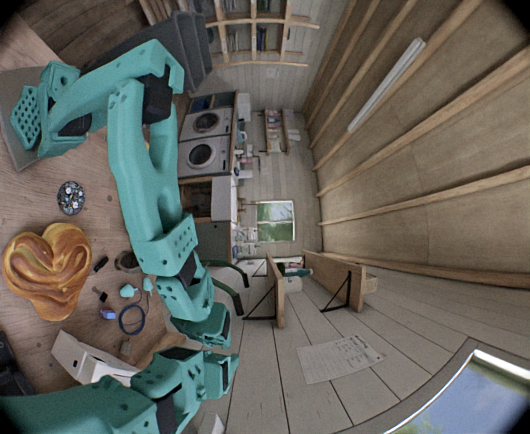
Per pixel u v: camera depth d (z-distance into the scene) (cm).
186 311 10.0
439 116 34.9
